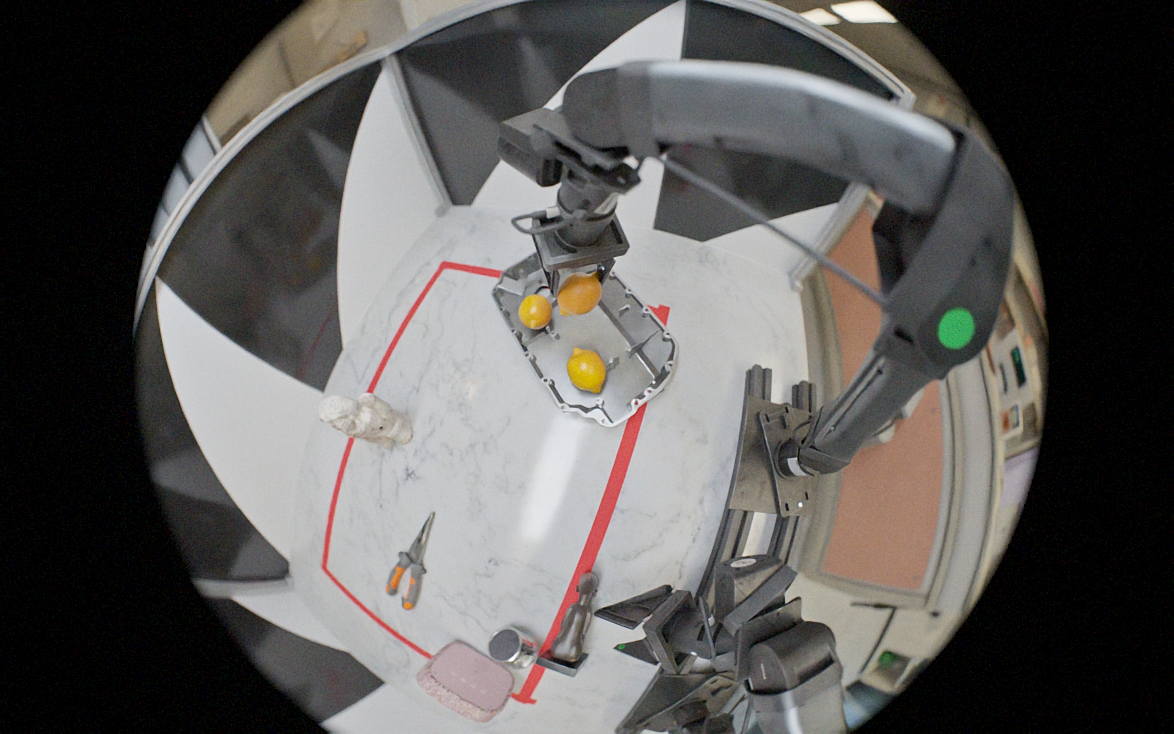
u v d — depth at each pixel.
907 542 0.270
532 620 0.281
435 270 0.581
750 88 0.062
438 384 0.455
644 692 0.192
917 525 0.264
